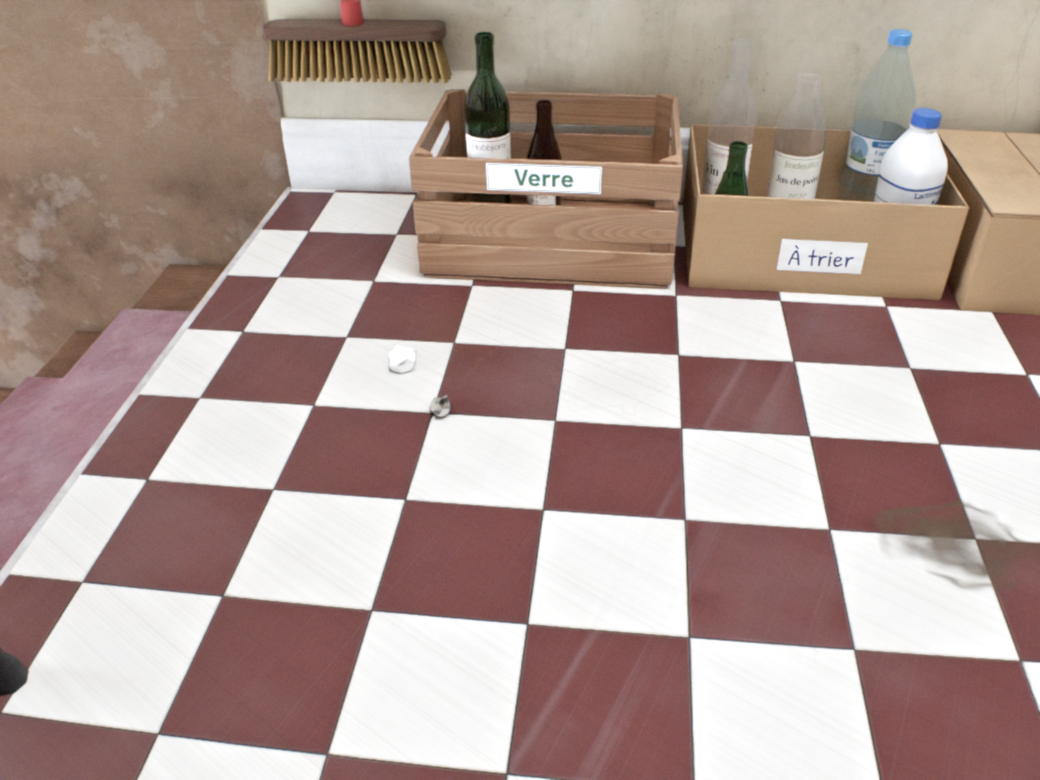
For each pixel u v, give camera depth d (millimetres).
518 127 1495
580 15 1379
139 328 1559
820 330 1214
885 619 826
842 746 724
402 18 1413
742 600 848
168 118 1562
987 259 1196
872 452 1014
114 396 1402
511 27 1403
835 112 1424
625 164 1193
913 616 828
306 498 969
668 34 1381
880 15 1324
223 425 1071
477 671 790
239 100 1527
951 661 787
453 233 1288
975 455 1006
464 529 929
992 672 776
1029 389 1102
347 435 1053
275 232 1472
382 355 1183
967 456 1005
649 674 785
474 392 1116
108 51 1497
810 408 1079
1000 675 773
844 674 779
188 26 1455
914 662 787
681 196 1530
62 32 1484
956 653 793
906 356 1165
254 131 1559
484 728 745
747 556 892
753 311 1255
